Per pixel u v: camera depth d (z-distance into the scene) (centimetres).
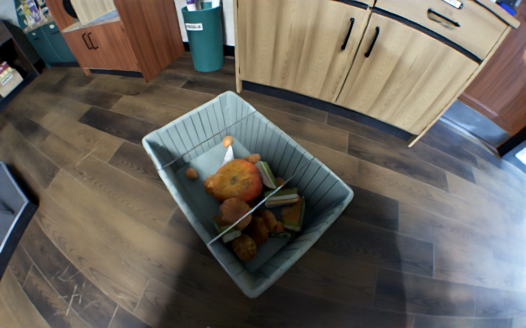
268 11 62.3
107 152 84.2
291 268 57.9
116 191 72.7
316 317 48.5
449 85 51.2
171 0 100.0
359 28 54.3
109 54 101.5
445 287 46.8
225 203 54.4
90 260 56.1
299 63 77.7
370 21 50.3
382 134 90.5
